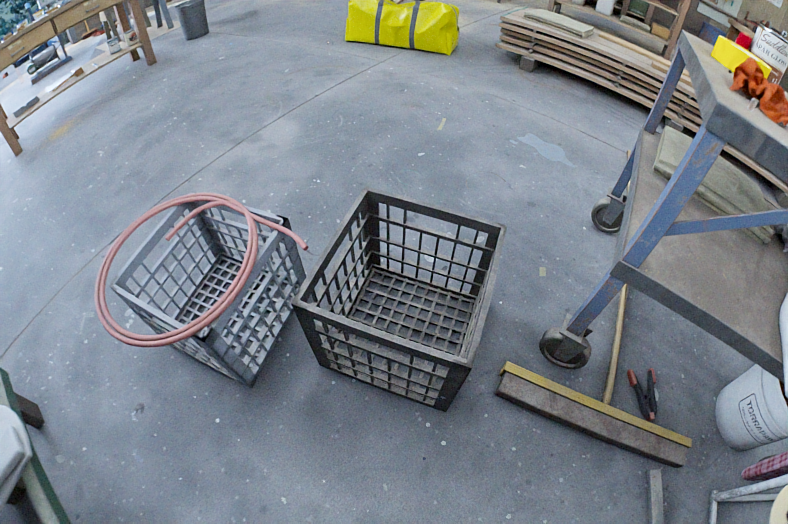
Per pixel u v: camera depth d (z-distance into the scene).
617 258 0.569
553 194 1.295
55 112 1.985
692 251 0.570
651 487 0.635
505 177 1.344
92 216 1.196
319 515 0.647
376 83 1.833
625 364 0.869
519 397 0.782
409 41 2.110
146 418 0.742
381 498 0.678
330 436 0.763
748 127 0.285
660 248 0.572
